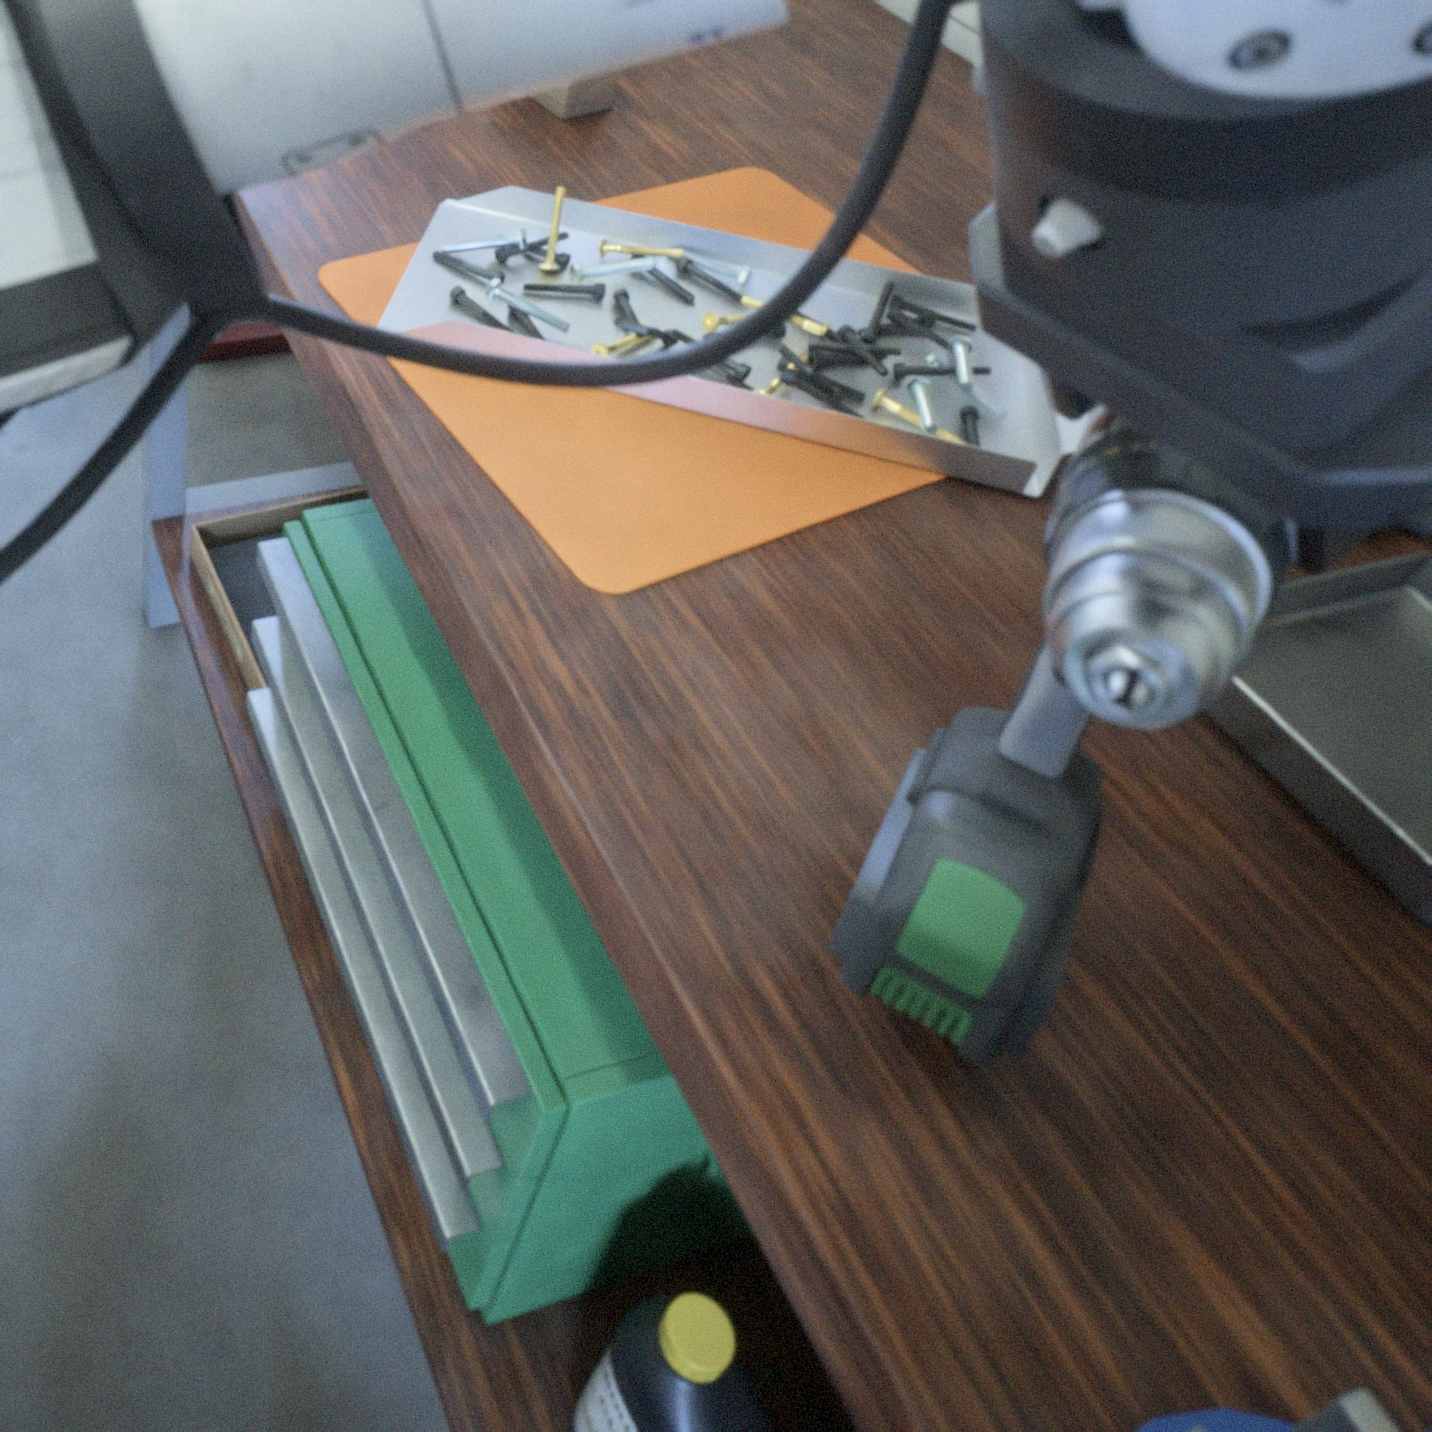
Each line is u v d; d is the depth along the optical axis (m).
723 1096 0.492
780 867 0.558
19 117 0.274
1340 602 0.683
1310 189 0.246
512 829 0.957
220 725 1.456
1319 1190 0.467
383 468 0.749
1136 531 0.345
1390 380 0.302
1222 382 0.314
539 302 0.867
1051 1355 0.426
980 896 0.446
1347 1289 0.444
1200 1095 0.491
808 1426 0.987
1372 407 0.307
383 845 0.957
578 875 0.583
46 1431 1.130
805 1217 0.455
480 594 0.671
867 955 0.466
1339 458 0.308
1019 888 0.442
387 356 0.335
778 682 0.634
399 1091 1.019
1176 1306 0.438
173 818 1.593
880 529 0.719
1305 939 0.541
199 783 1.632
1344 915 0.550
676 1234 1.025
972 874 0.448
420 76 0.260
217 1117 1.331
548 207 0.934
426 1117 1.005
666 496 0.729
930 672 0.643
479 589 0.674
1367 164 0.241
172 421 1.611
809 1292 0.456
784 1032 0.504
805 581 0.686
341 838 1.073
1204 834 0.578
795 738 0.609
